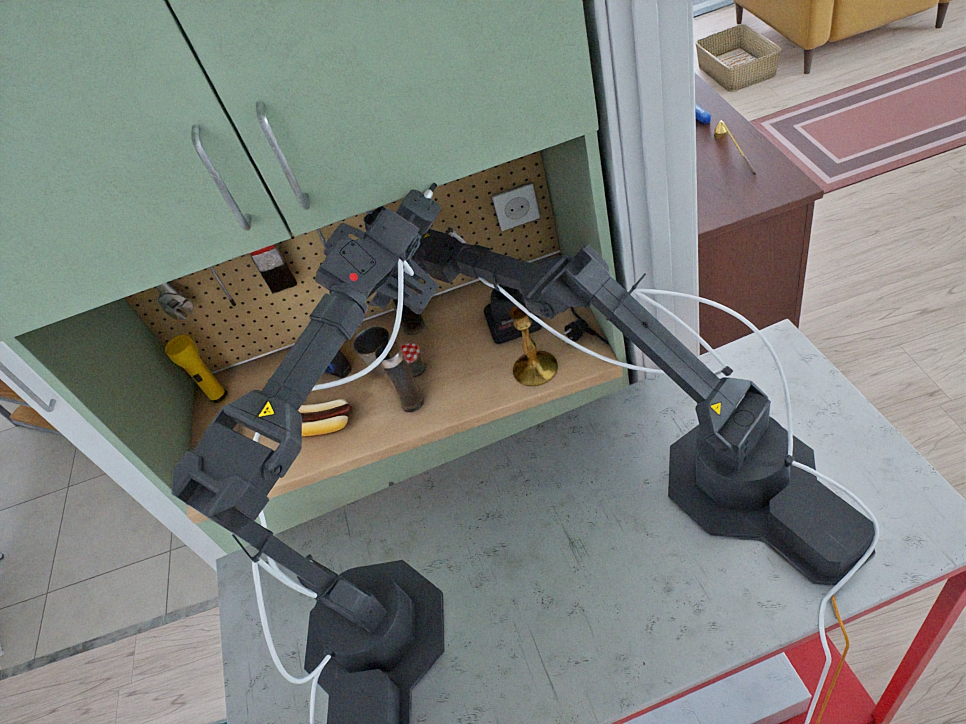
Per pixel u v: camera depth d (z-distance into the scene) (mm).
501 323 1403
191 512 1317
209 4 752
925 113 2951
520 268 1067
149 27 754
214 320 1448
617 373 1312
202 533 2034
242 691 1021
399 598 974
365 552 1124
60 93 778
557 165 1249
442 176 958
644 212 1086
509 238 1476
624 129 978
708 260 1674
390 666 976
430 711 941
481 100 896
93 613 2318
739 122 1836
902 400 2123
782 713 1471
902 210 2629
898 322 2309
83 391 1124
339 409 1333
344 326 769
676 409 1159
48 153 819
